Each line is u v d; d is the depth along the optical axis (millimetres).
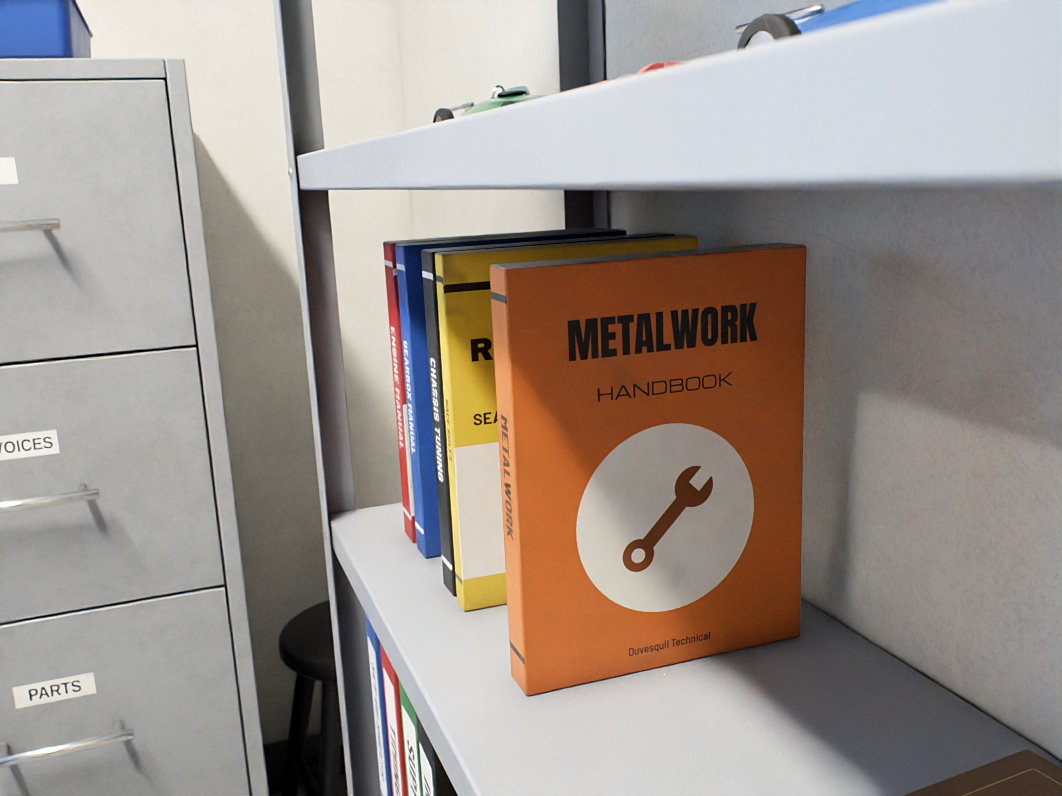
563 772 568
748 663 682
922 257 624
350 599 1060
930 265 618
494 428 759
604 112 299
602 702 640
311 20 937
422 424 869
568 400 619
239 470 1842
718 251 636
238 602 1274
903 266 640
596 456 633
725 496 671
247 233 1767
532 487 623
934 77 173
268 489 1868
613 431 634
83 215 1127
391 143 563
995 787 504
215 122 1714
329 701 1552
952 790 504
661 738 597
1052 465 549
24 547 1173
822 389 736
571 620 650
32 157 1099
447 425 760
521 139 367
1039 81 153
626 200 1004
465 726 620
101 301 1151
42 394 1148
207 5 1675
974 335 591
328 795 1552
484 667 693
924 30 174
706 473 663
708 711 624
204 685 1280
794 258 653
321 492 1012
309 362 980
